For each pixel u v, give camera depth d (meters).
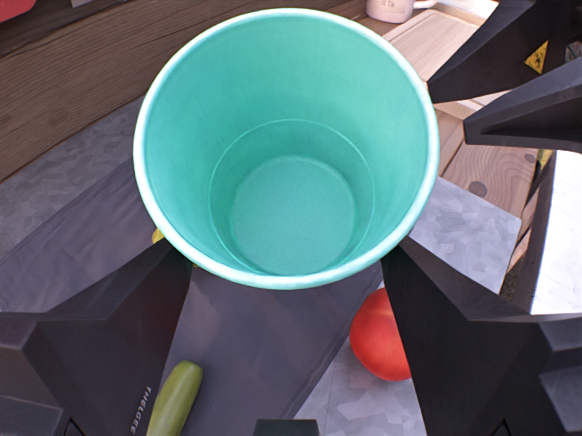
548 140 0.109
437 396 0.085
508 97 0.103
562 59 0.135
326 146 0.167
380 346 0.210
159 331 0.099
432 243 0.328
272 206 0.182
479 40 0.120
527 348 0.053
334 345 0.261
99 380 0.070
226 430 0.218
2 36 0.288
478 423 0.066
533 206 0.453
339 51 0.105
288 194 0.183
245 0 0.545
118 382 0.077
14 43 0.302
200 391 0.234
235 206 0.183
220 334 0.263
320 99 0.134
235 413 0.226
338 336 0.266
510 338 0.058
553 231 0.310
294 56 0.113
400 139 0.107
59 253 0.303
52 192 0.355
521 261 1.377
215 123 0.130
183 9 0.462
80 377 0.063
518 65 0.130
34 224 0.325
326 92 0.128
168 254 0.102
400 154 0.109
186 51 0.094
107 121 0.441
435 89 0.128
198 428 0.218
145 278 0.090
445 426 0.080
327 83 0.123
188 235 0.093
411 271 0.099
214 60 0.104
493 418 0.061
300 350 0.258
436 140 0.084
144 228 0.326
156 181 0.093
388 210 0.114
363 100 0.119
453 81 0.127
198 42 0.094
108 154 0.397
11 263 0.292
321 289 0.292
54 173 0.374
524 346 0.054
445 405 0.081
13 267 0.289
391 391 0.239
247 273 0.080
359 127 0.134
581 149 0.108
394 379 0.217
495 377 0.062
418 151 0.093
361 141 0.140
